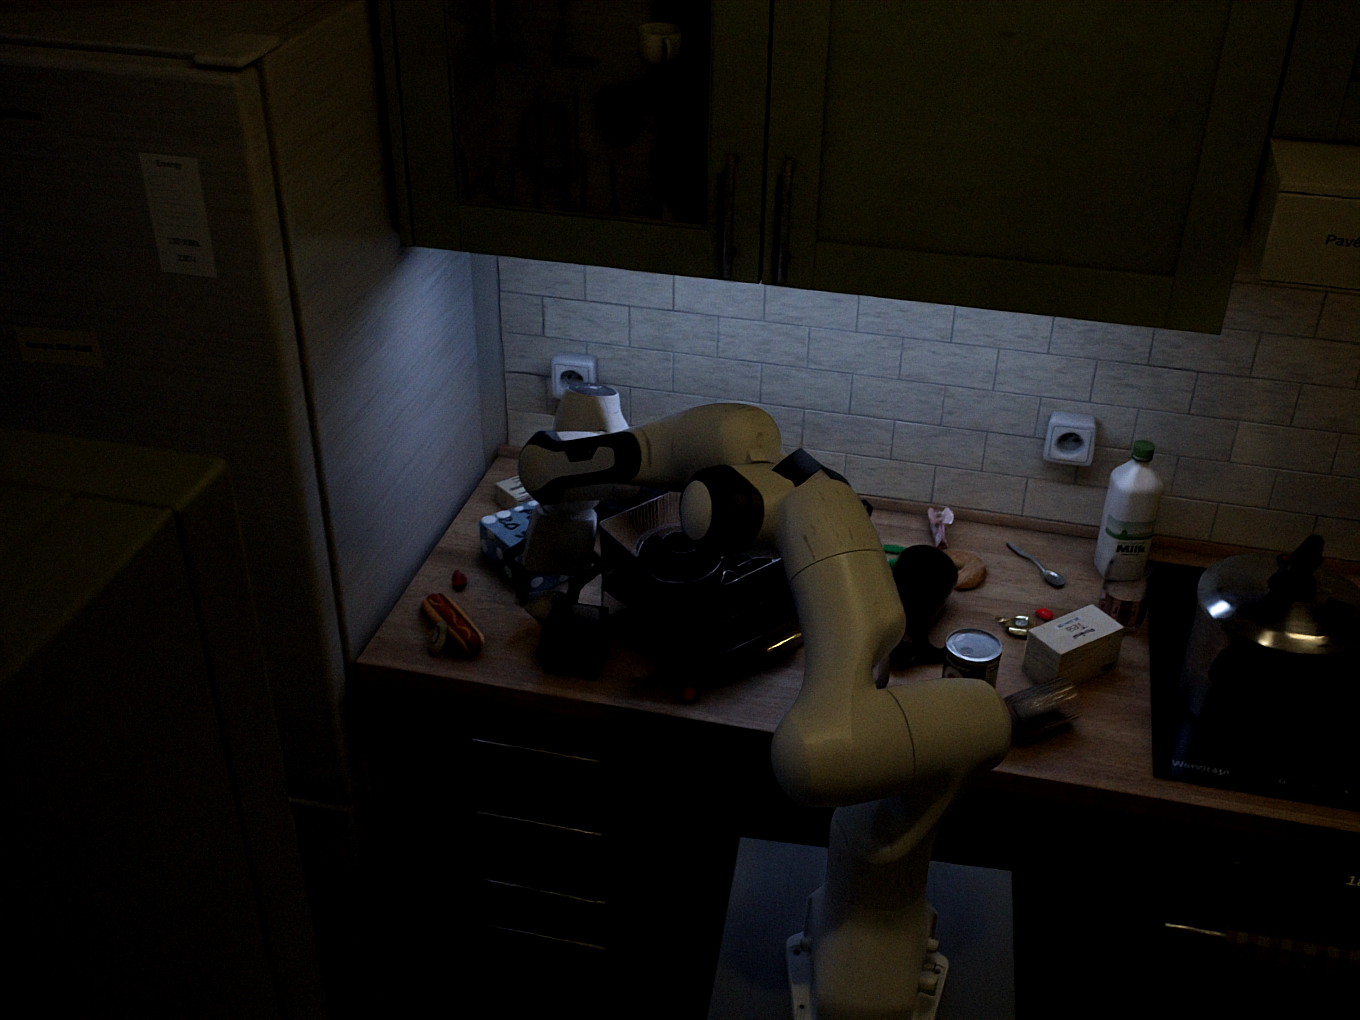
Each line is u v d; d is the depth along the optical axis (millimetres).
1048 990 2239
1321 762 1995
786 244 1920
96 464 252
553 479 1950
